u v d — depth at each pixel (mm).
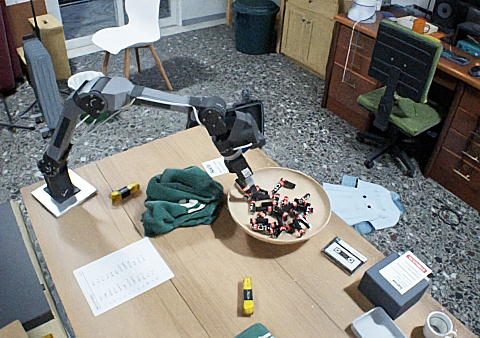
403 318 869
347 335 837
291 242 960
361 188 2365
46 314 848
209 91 3240
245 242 1041
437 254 1992
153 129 2785
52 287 1748
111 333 818
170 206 1027
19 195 2206
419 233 2109
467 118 2119
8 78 3000
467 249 2019
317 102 3178
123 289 906
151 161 1286
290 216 1083
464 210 2260
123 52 3797
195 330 838
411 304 870
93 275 931
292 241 957
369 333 837
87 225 1058
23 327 823
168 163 1282
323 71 3399
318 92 3311
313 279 955
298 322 862
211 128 919
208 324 851
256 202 1116
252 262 991
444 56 2182
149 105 900
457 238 2082
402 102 2410
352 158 2620
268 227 1001
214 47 3954
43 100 2479
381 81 2232
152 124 2834
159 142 1369
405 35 1990
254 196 1111
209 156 1320
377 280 868
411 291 844
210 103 900
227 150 955
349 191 2347
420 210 2252
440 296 1785
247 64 3672
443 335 778
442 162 2360
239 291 922
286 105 3117
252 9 3523
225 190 1195
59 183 1081
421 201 2314
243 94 2259
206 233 1060
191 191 1054
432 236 2093
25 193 1140
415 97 2073
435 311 882
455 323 854
